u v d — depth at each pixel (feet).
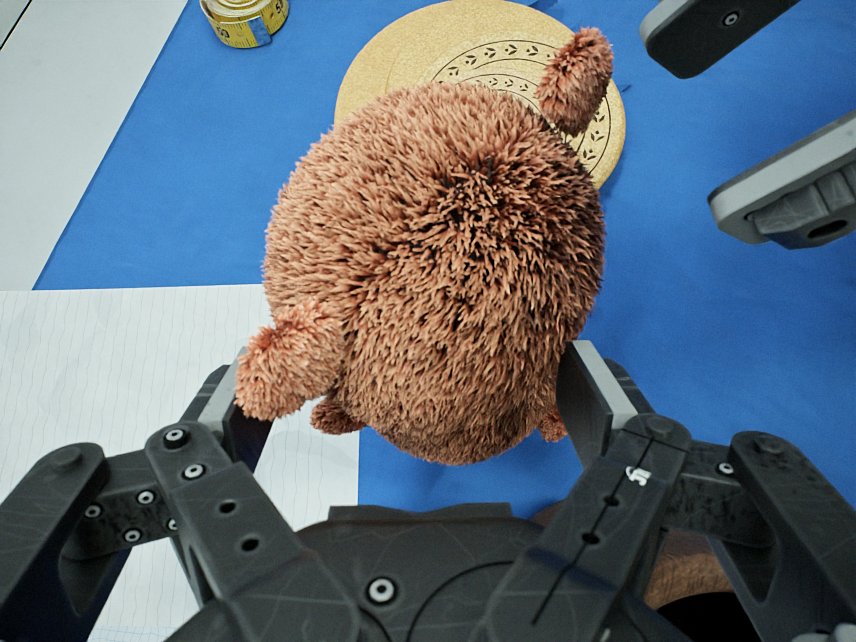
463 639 0.228
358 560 0.266
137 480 0.339
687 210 1.187
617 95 1.166
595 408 0.399
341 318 0.394
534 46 1.214
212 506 0.273
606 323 1.133
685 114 1.250
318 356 0.369
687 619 0.925
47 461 0.332
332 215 0.390
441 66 1.219
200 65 1.396
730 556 0.338
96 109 1.388
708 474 0.337
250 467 0.422
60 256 1.276
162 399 1.159
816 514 0.285
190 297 1.220
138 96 1.385
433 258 0.384
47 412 1.172
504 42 1.223
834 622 0.247
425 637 0.229
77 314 1.231
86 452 0.339
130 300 1.230
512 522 0.287
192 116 1.356
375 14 1.397
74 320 1.227
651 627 0.232
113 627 1.043
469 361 0.415
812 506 0.290
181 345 1.191
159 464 0.328
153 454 0.336
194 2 1.455
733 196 0.346
